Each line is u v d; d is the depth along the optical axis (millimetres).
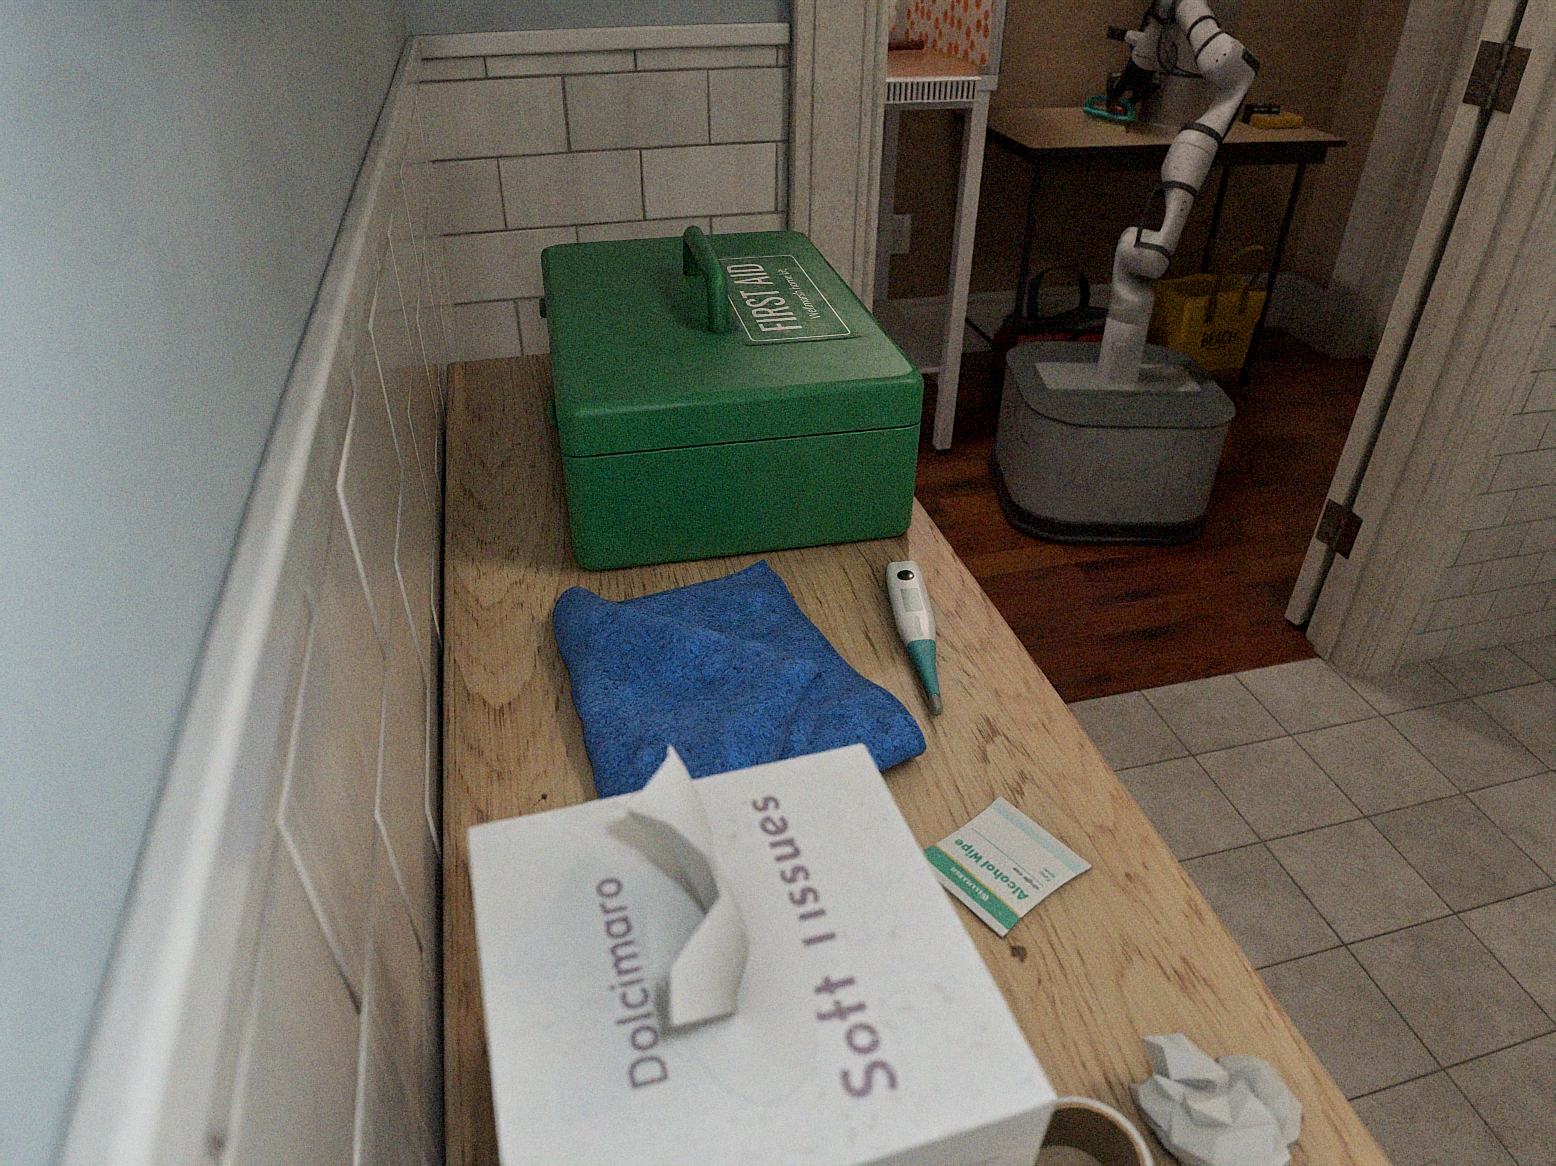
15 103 148
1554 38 1341
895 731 464
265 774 194
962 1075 219
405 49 898
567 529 636
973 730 491
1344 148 3069
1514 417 1659
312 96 413
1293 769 1740
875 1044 225
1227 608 2122
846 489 599
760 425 563
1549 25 1345
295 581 238
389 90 722
